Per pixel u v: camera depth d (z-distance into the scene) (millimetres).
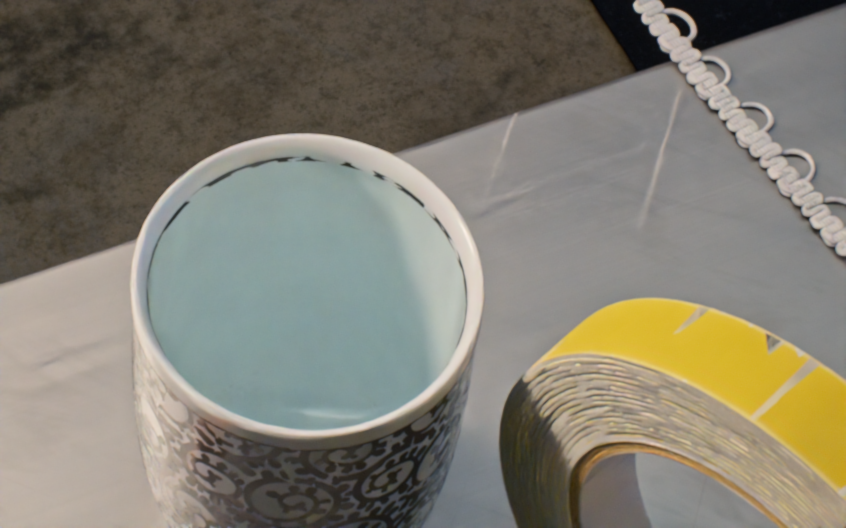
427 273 435
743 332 367
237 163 424
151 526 467
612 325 387
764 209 528
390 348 465
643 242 520
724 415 357
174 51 1729
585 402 391
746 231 524
